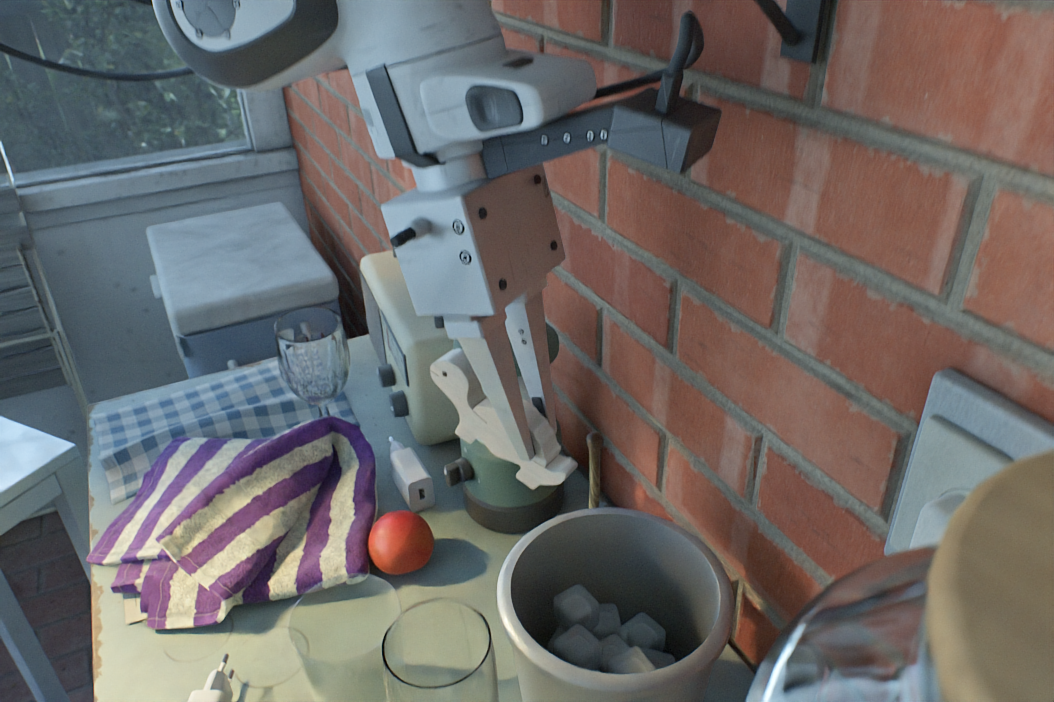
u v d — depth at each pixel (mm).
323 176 1689
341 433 791
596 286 693
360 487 752
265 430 885
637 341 651
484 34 419
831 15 397
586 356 754
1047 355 341
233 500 716
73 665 1663
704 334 563
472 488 736
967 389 364
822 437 478
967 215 356
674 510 675
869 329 423
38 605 1805
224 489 716
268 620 665
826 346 455
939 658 134
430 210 442
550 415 553
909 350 402
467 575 701
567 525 559
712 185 512
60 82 3691
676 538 546
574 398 795
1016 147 326
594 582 590
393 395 830
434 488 802
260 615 670
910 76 362
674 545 549
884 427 431
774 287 482
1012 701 120
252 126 1874
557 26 638
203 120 1858
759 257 488
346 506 740
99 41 2967
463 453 728
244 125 1896
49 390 1949
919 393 404
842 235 424
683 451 634
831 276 438
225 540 693
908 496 398
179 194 1865
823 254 444
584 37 605
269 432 884
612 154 616
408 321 821
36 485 894
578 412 803
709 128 388
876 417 435
